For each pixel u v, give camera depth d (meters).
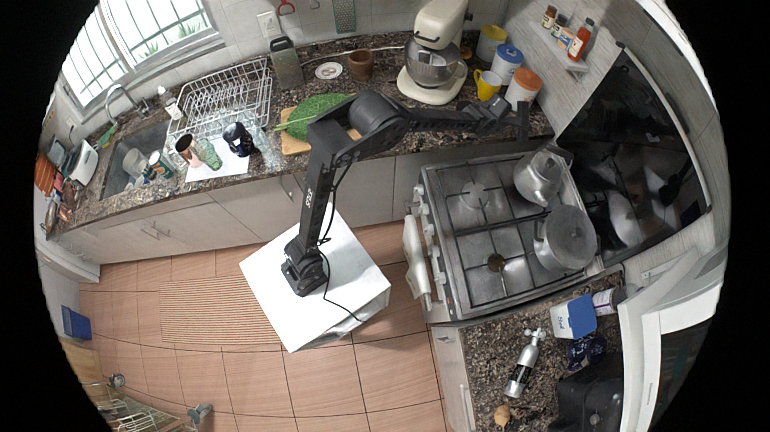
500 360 0.676
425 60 1.028
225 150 0.963
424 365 1.455
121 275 1.621
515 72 0.913
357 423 1.313
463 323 0.943
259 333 1.515
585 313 0.603
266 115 1.023
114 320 1.454
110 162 1.003
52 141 0.630
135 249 1.357
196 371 1.388
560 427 0.508
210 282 1.631
